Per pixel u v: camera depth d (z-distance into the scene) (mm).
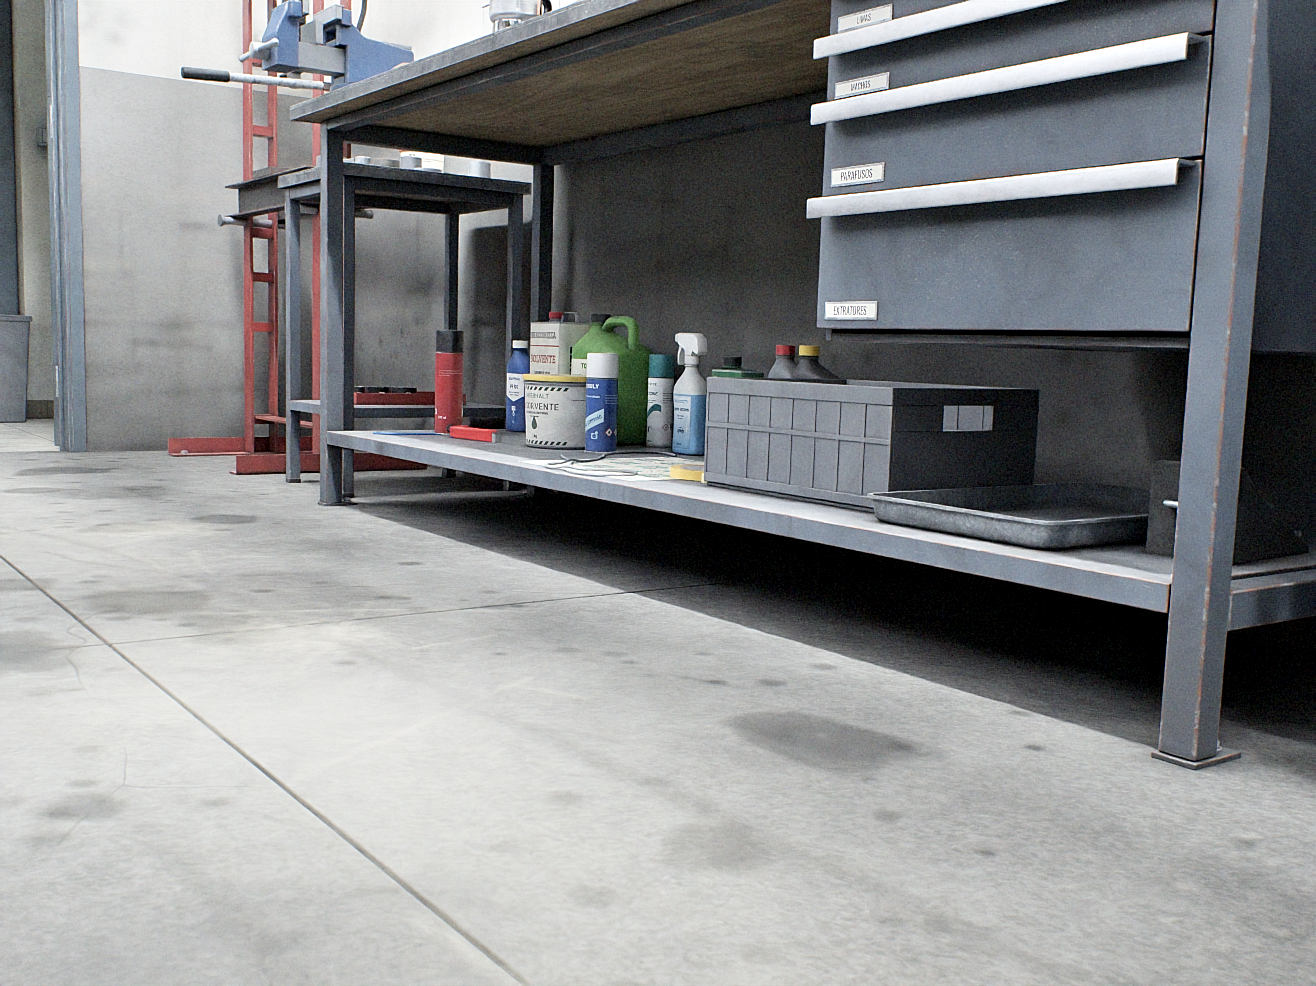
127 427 4281
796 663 1645
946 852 1032
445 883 944
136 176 4210
